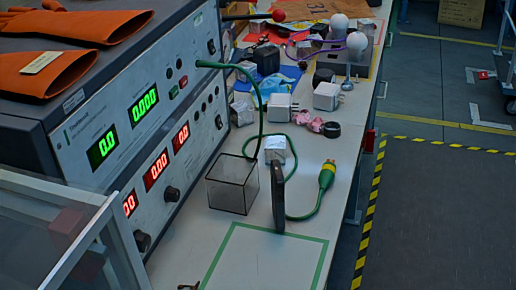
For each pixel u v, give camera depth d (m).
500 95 2.708
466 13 3.566
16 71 0.526
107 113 0.584
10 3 0.856
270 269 0.736
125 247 0.405
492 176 2.080
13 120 0.471
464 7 3.544
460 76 2.918
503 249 1.711
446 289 1.581
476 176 2.087
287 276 0.723
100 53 0.604
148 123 0.692
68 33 0.634
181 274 0.731
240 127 1.077
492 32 3.553
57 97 0.508
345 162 0.956
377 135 2.393
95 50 0.571
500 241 1.747
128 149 0.647
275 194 0.745
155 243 0.774
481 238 1.769
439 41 3.390
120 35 0.649
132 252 0.418
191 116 0.838
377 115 2.555
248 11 1.599
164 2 0.769
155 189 0.743
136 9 0.747
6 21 0.712
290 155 0.983
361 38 1.214
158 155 0.738
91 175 0.569
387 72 2.979
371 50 1.315
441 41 3.390
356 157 0.969
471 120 2.487
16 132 0.460
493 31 3.572
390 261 1.708
